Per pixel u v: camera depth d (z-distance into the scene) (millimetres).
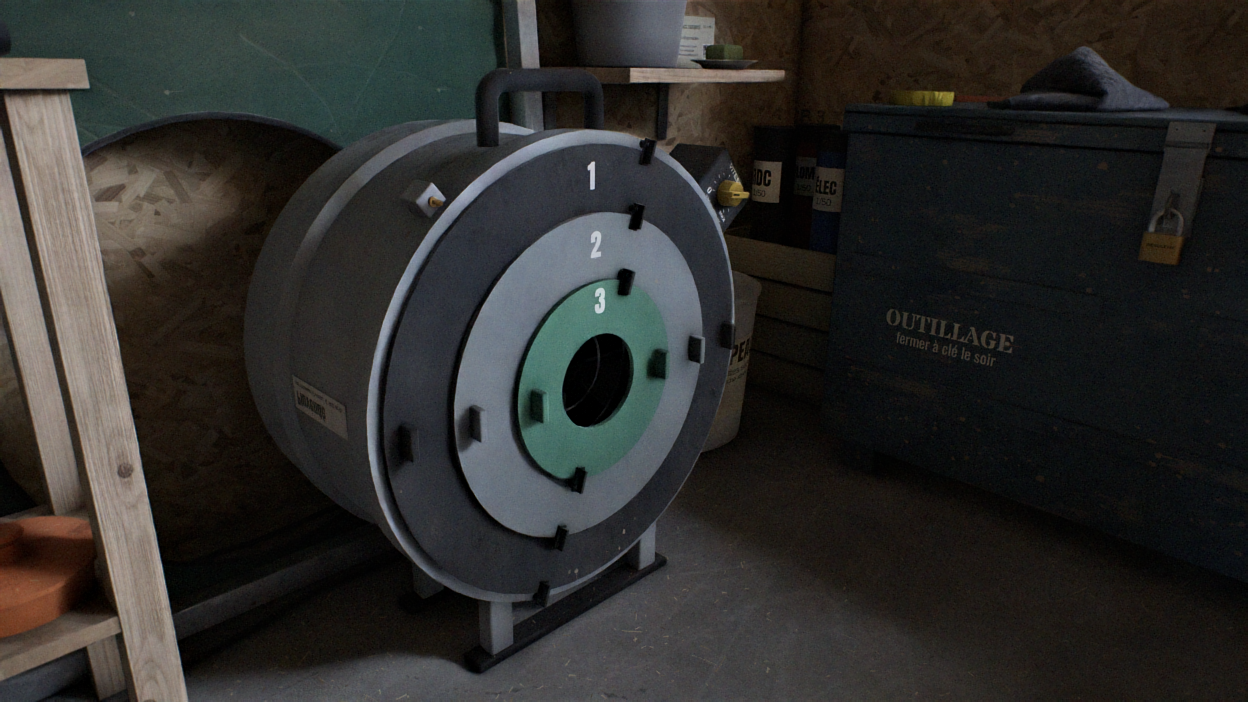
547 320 785
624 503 947
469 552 803
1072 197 1009
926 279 1164
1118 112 1031
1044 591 1030
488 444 778
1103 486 1058
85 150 807
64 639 603
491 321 745
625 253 848
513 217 743
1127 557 1106
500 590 846
